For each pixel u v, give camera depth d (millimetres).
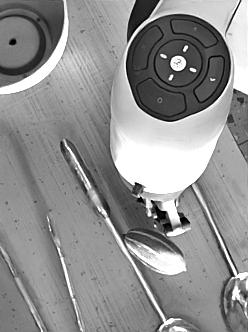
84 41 912
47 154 897
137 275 856
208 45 491
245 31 541
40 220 888
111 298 868
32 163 898
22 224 889
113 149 623
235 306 849
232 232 864
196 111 491
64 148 879
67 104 903
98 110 899
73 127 899
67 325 868
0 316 877
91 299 870
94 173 889
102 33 911
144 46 494
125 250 861
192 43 493
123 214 879
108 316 865
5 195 896
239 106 1791
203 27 494
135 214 878
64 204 887
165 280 864
